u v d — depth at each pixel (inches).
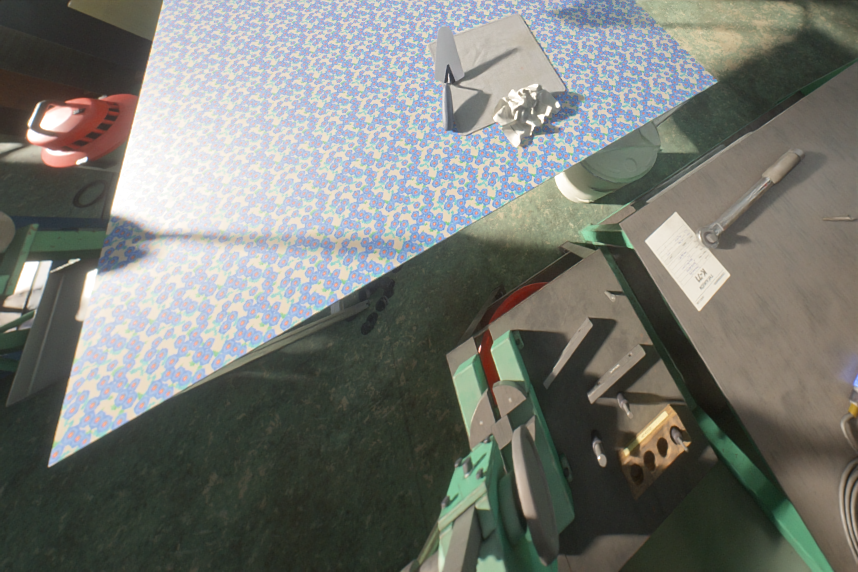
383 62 31.58
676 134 63.08
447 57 29.97
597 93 29.77
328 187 24.36
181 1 36.36
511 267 49.34
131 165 25.15
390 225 22.86
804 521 15.56
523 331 23.77
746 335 19.72
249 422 39.26
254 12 35.47
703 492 29.51
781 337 19.69
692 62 32.14
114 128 44.29
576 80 30.62
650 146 33.30
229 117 27.76
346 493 36.12
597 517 18.77
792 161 25.06
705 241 22.14
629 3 37.24
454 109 28.44
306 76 30.45
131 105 46.83
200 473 36.83
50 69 54.26
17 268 21.66
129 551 33.65
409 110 28.42
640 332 23.83
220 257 21.54
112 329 19.24
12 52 50.89
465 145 26.54
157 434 38.57
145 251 21.68
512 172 25.25
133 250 21.71
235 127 27.21
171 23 34.30
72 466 37.00
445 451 38.09
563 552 18.04
